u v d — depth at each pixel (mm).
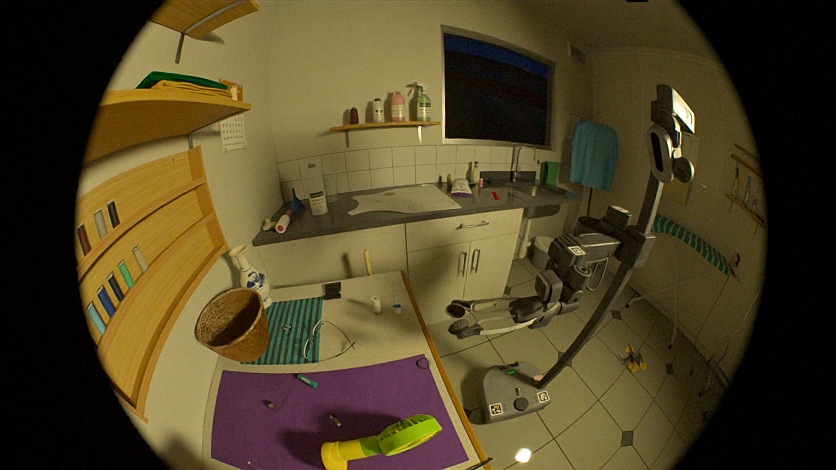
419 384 374
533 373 838
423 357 437
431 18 884
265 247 768
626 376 700
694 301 623
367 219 875
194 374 209
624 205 1480
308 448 209
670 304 913
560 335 1176
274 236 747
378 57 954
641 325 1002
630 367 726
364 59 938
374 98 1075
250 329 324
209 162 427
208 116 260
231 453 116
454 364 1098
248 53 495
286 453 182
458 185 1204
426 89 1060
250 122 687
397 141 1240
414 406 326
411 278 1082
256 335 345
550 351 1079
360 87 1018
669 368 521
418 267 1062
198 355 256
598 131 1260
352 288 661
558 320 1302
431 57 1032
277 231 764
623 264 406
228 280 505
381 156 1247
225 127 487
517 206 1051
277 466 146
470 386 955
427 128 1254
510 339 1224
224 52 327
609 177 1353
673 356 576
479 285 1278
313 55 827
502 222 1101
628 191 1403
